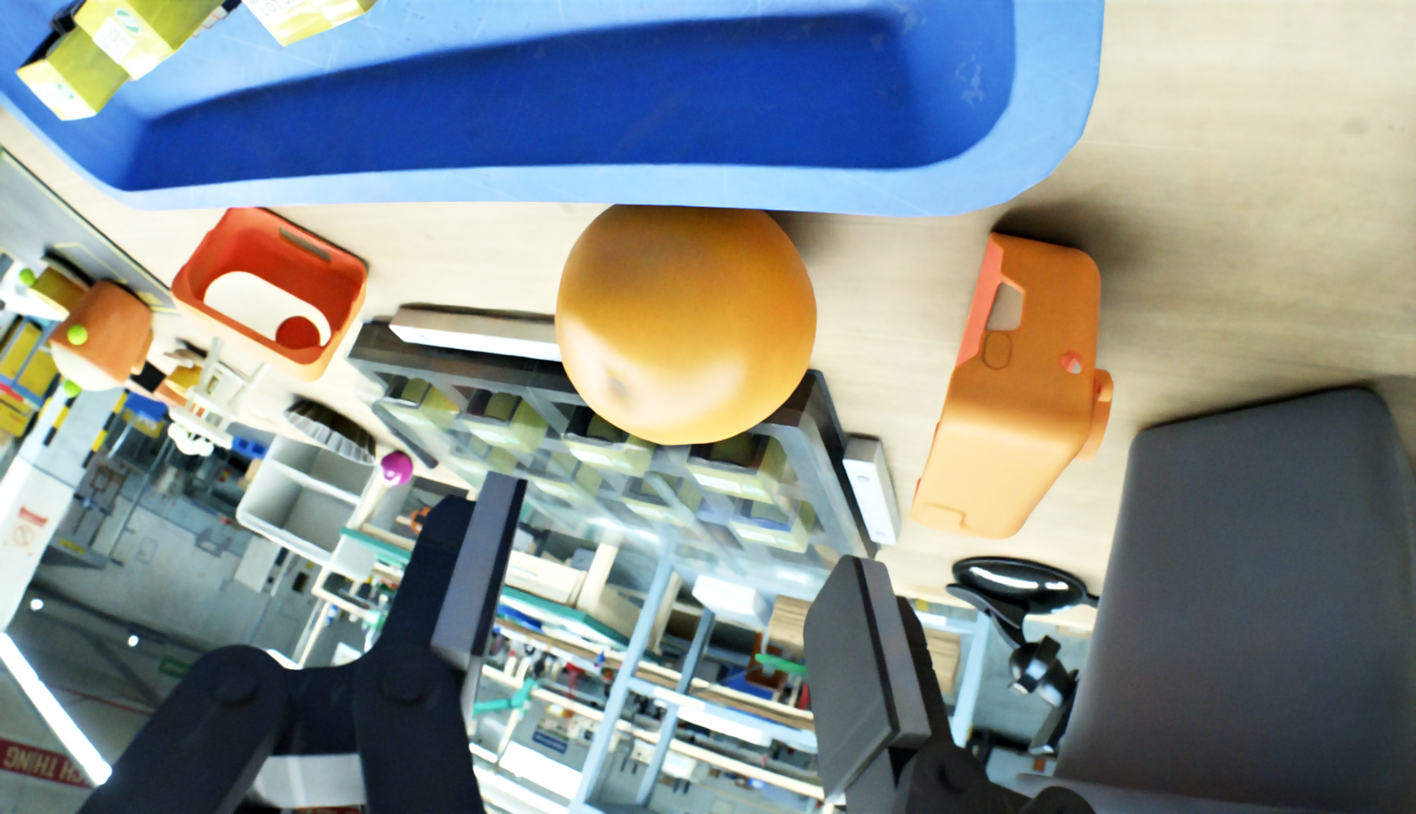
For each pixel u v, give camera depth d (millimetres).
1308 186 126
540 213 243
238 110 233
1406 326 141
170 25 157
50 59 182
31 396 4566
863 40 137
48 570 7147
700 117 151
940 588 460
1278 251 143
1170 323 179
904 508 361
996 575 375
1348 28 95
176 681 8743
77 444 4207
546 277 280
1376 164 113
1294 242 139
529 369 327
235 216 310
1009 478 165
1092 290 159
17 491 3847
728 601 2119
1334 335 155
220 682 69
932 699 106
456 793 70
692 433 187
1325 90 107
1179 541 188
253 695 70
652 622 2113
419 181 189
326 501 3262
